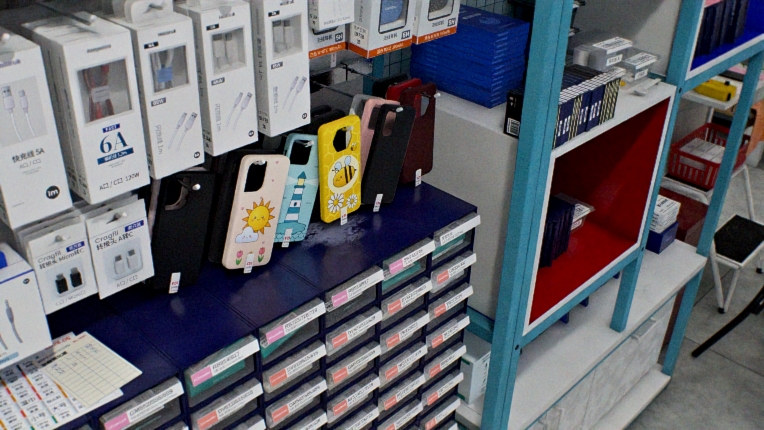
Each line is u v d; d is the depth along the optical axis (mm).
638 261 1767
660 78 1569
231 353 959
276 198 1076
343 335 1119
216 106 933
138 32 811
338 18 1020
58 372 904
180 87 878
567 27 1132
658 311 2187
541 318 1483
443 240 1217
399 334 1231
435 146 1438
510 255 1312
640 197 1673
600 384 2051
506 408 1526
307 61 1010
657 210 2150
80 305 1021
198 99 903
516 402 1660
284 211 1120
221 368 951
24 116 760
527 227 1286
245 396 1009
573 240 1722
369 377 1265
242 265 1075
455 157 1411
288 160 1066
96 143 818
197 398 977
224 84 930
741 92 1940
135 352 943
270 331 1059
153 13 842
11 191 779
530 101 1167
